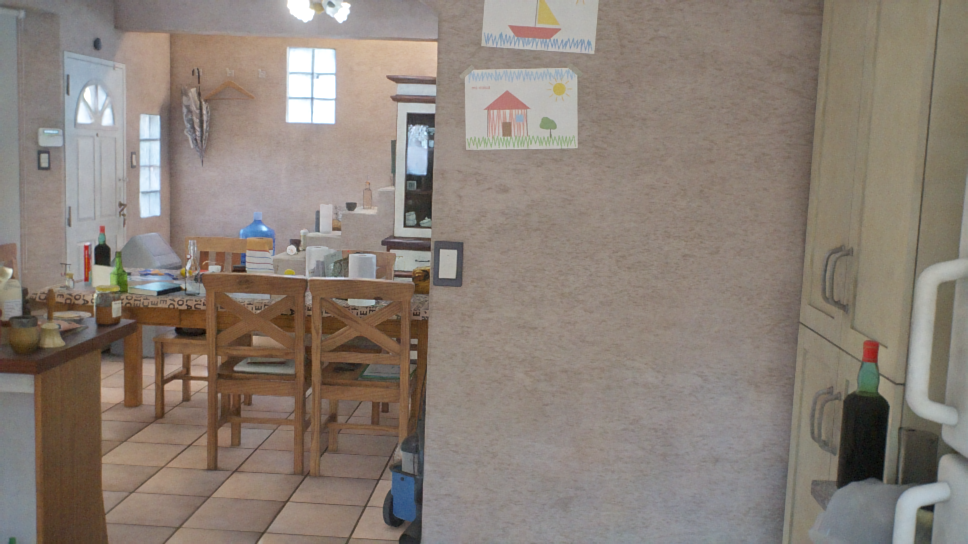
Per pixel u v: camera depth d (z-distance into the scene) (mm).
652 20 2481
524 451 2632
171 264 6720
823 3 2451
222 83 7640
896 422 1844
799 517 2466
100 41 6431
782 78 2478
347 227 6988
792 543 2520
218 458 4579
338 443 4883
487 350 2607
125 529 3702
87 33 6311
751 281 2542
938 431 1839
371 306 4424
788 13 2459
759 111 2491
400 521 3832
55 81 5966
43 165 5951
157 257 6608
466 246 2578
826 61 2390
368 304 4444
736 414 2584
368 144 7681
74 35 6140
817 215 2427
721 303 2553
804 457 2445
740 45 2475
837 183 2275
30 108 5863
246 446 4778
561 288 2575
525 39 2506
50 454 2584
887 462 1856
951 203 1789
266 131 7720
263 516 3884
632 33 2488
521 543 2662
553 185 2545
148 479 4264
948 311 1812
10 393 2861
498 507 2655
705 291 2552
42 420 2533
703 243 2538
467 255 2581
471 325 2601
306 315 4407
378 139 7671
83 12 6245
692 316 2562
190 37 7672
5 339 2711
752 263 2536
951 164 1782
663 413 2596
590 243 2557
